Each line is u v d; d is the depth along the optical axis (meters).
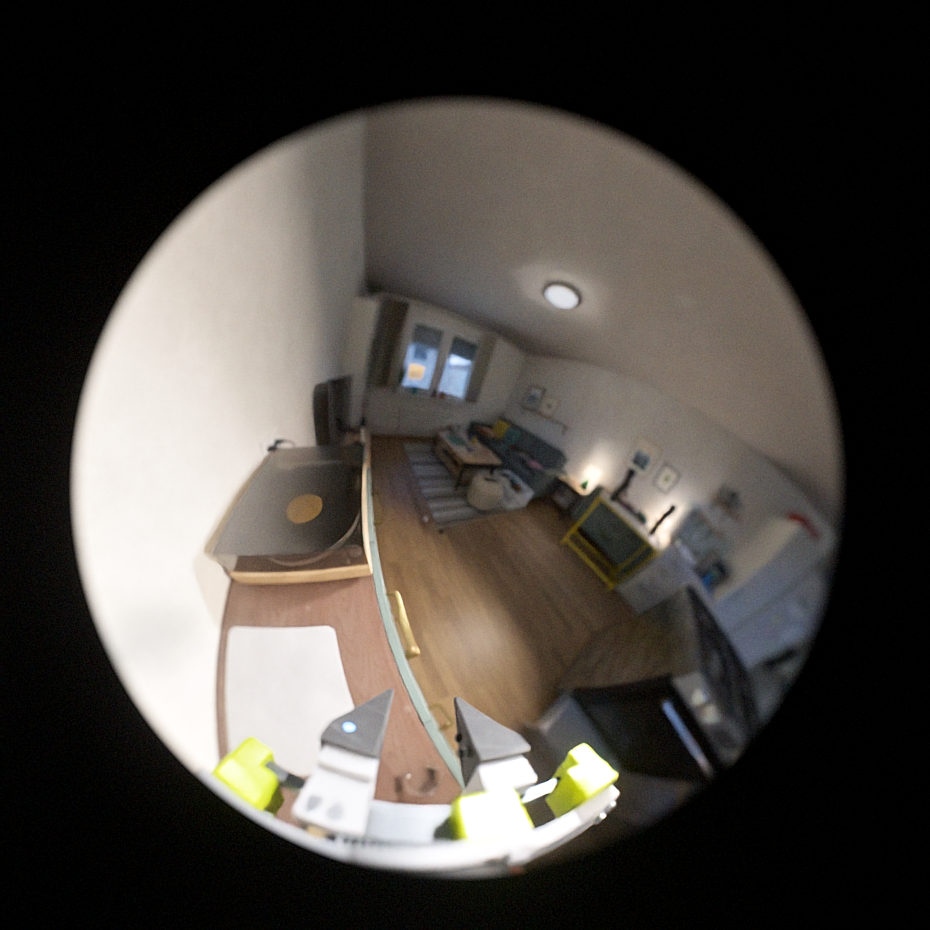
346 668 0.143
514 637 0.829
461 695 0.477
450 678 0.557
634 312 0.394
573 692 0.369
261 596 0.150
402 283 1.029
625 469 1.604
